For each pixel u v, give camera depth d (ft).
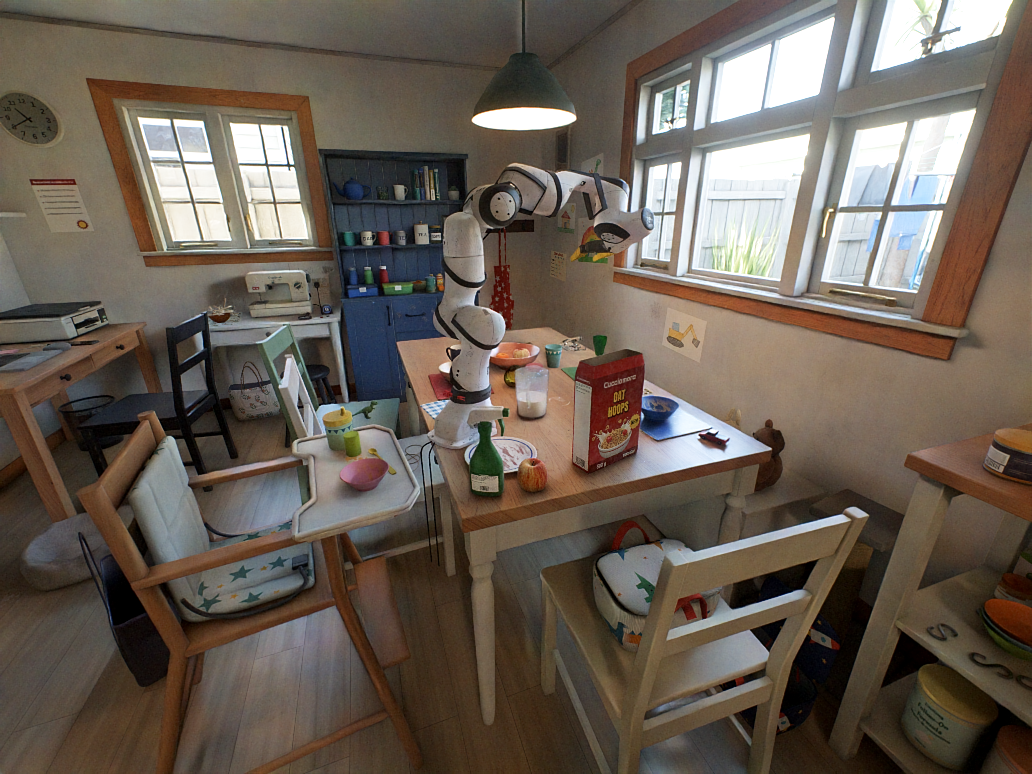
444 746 4.068
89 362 7.833
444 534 5.698
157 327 10.268
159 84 8.934
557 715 4.301
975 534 4.132
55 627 5.347
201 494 7.819
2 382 6.193
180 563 2.837
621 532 3.726
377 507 3.232
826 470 5.388
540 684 4.580
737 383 6.503
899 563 3.280
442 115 10.783
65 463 8.900
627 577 3.352
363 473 3.574
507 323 12.586
